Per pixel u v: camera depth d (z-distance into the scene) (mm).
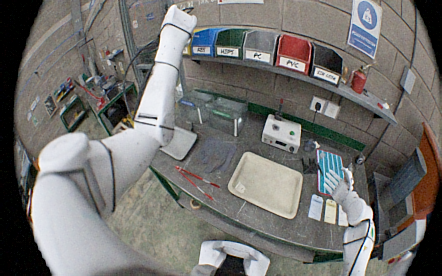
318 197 568
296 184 631
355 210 238
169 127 337
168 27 300
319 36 530
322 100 710
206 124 974
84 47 2086
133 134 224
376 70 405
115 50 1373
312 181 636
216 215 1141
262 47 712
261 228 512
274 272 870
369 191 820
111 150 145
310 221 496
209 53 677
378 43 314
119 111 2097
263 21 637
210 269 240
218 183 674
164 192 1484
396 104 369
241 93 1012
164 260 946
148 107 294
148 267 51
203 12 741
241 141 857
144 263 52
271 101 930
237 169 686
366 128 614
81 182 80
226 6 663
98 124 2487
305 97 783
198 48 685
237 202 604
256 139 863
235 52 613
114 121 2038
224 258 595
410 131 306
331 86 492
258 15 627
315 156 743
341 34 449
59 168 51
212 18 748
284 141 744
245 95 1007
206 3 692
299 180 617
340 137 766
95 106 1372
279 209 559
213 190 649
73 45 1689
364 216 203
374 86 456
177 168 701
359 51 430
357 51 439
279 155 771
